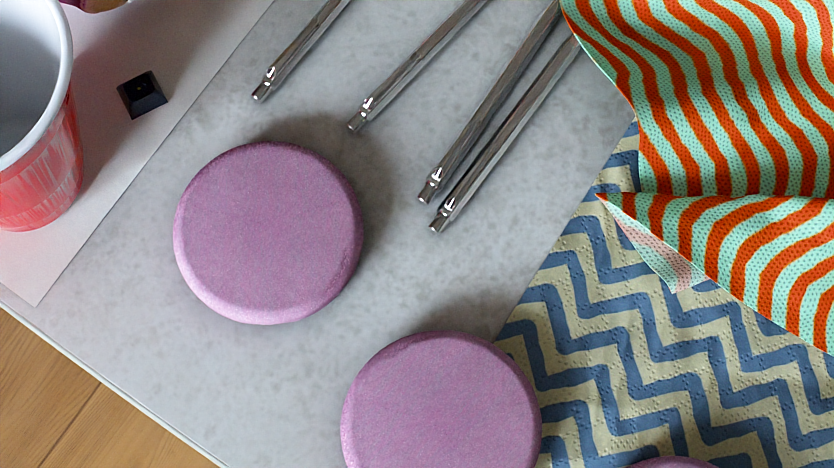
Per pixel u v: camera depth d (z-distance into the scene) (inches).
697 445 18.92
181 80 21.59
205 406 19.35
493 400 18.72
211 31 21.96
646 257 20.11
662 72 20.97
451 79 21.55
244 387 19.46
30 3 17.85
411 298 20.01
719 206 19.93
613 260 20.17
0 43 19.22
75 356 19.70
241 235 19.88
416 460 18.38
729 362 19.44
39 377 48.46
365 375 18.96
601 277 20.06
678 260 19.93
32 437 47.48
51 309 20.00
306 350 19.69
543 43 21.80
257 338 19.78
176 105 21.40
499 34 21.88
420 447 18.45
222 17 22.07
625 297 19.92
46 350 48.90
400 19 22.03
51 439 47.45
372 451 18.47
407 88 21.49
